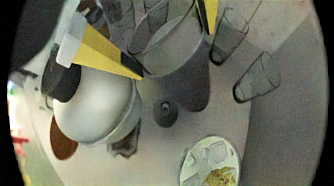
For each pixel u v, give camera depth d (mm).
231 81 286
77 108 86
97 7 222
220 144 119
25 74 186
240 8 203
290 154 93
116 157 216
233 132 243
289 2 107
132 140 231
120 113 141
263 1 153
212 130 244
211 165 118
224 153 113
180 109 257
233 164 118
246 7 191
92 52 61
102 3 260
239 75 294
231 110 260
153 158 222
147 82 275
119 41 315
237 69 301
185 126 246
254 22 203
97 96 99
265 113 192
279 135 131
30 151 760
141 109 232
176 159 223
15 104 928
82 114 91
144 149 227
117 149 221
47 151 191
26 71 190
